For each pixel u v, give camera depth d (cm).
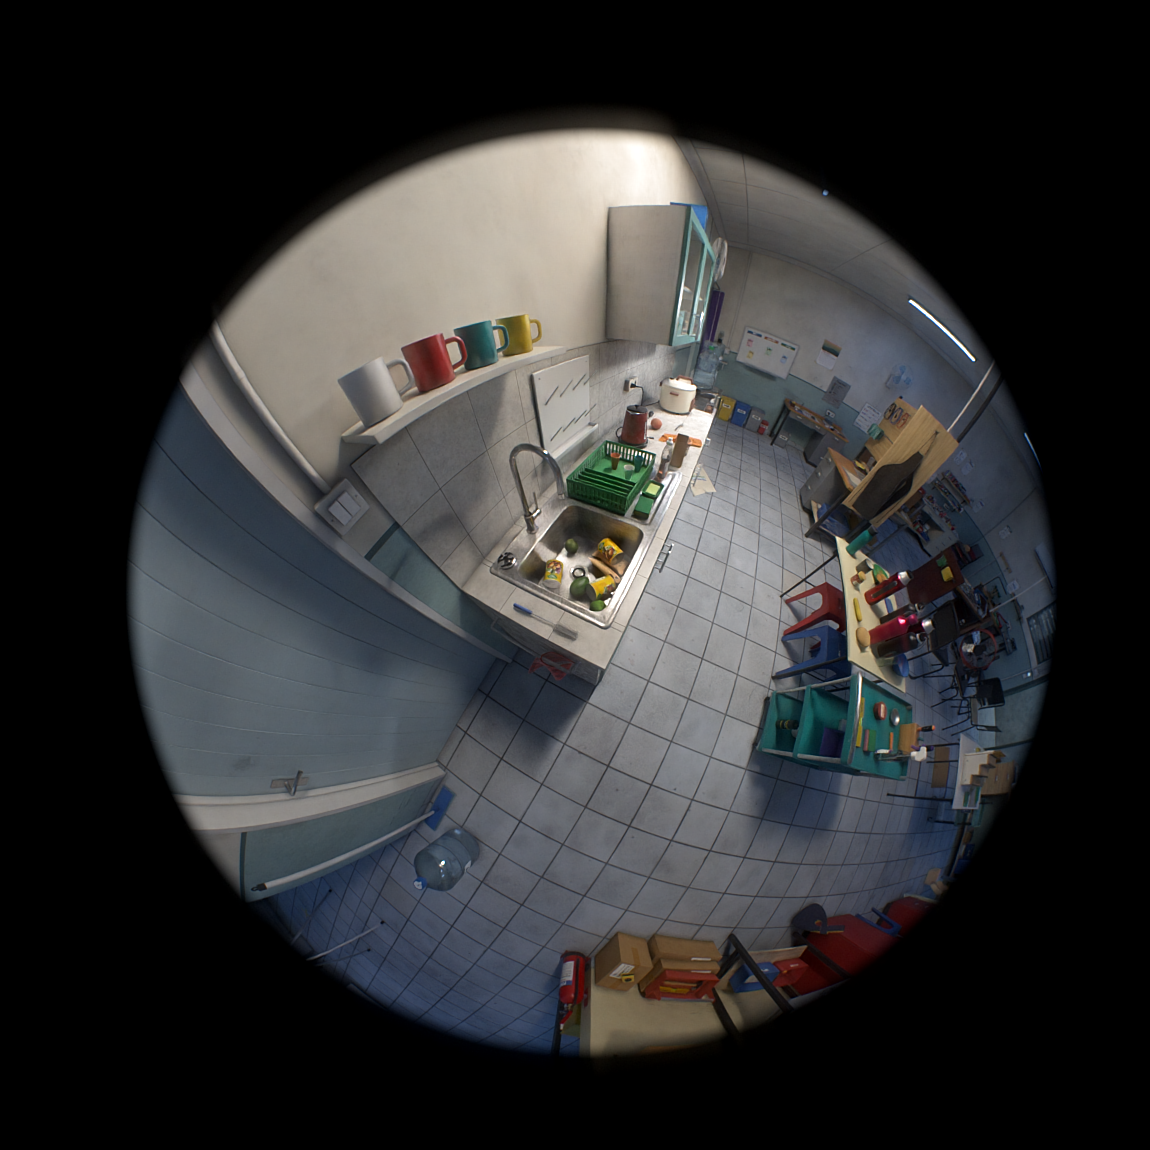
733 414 316.5
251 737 19.5
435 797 104.7
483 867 84.8
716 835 94.6
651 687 142.0
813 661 111.5
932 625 47.7
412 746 91.4
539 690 141.5
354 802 47.7
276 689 28.7
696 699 137.4
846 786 93.1
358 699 57.1
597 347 75.8
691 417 148.0
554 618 73.9
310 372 13.9
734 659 148.5
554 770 118.8
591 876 85.8
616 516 93.8
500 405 56.1
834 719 86.1
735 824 96.6
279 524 24.6
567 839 98.2
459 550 70.7
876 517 132.5
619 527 96.1
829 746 79.4
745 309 172.6
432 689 96.8
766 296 139.6
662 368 157.7
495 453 65.1
